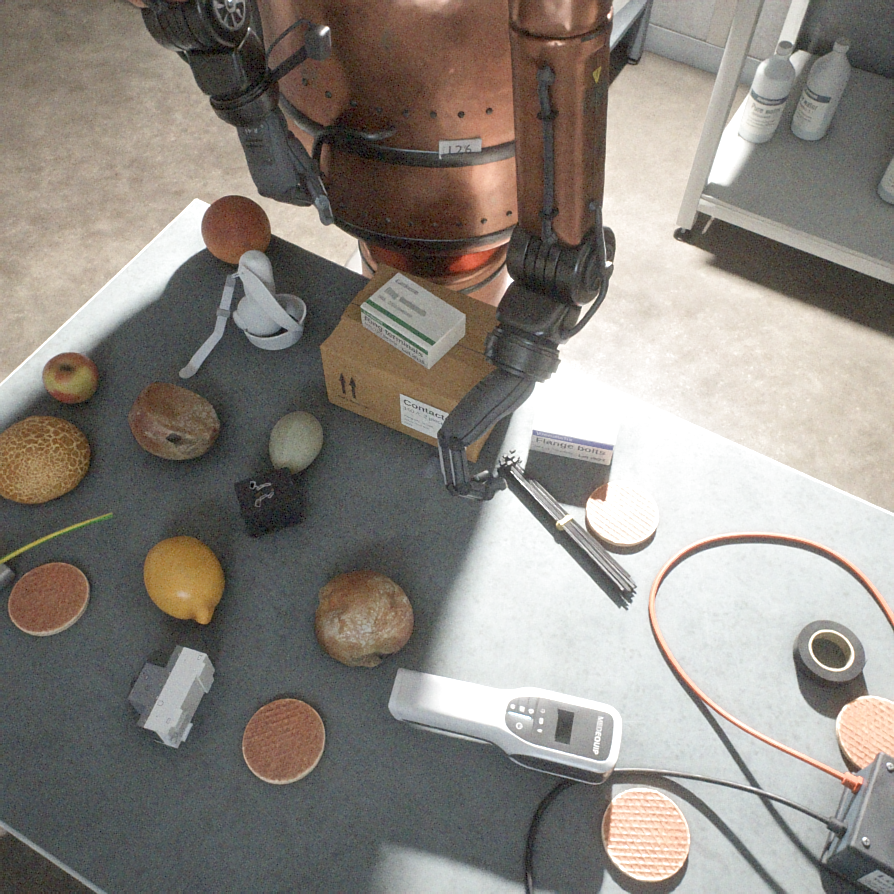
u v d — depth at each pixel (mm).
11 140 2594
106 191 2500
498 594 1065
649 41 2804
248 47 884
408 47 936
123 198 2487
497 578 1076
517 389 806
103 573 1075
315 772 962
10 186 2503
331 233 2433
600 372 2207
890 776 886
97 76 2739
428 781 959
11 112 2652
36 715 991
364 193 1095
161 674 967
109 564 1081
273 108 926
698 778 950
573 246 767
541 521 1115
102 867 917
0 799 949
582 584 1073
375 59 951
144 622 1045
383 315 1089
